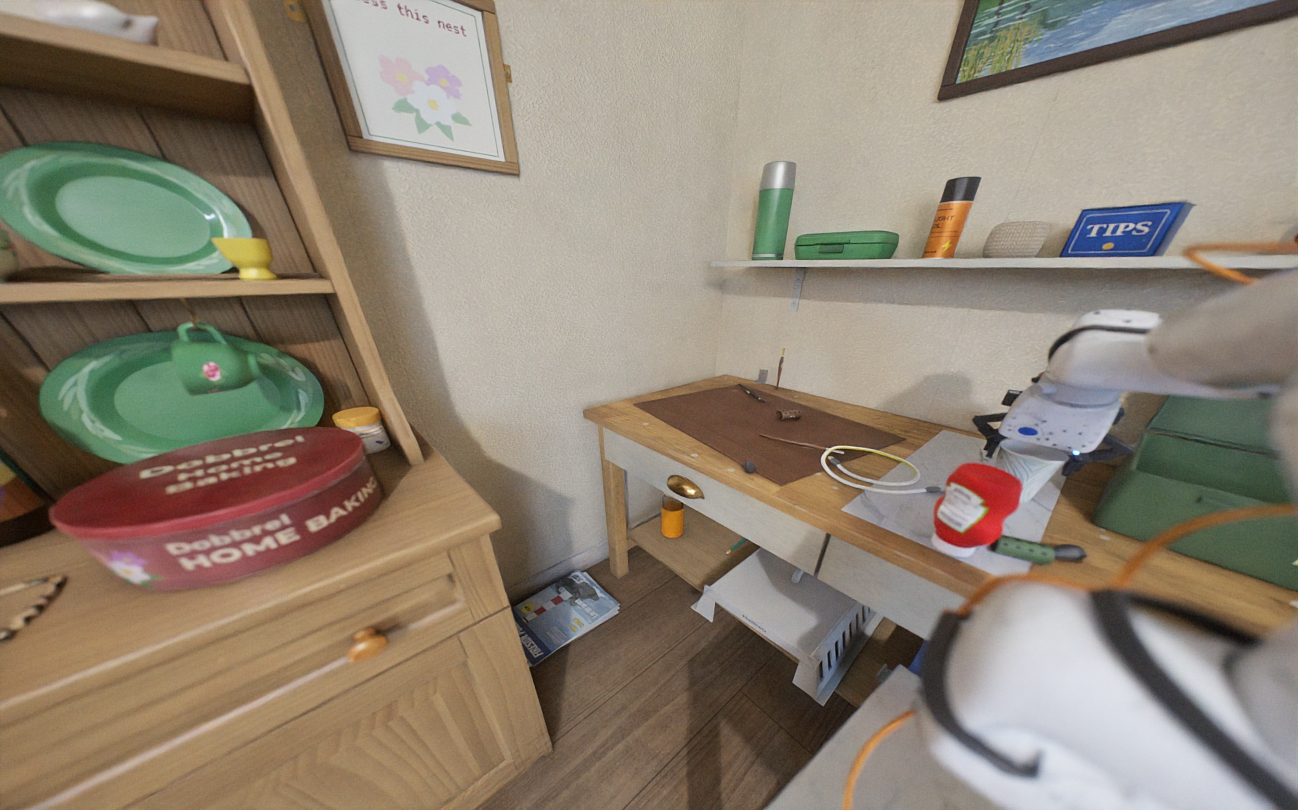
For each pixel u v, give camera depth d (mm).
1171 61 566
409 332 751
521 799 770
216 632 336
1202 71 552
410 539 437
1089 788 204
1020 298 768
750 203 1100
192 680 346
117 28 358
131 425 535
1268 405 577
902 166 829
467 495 521
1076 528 561
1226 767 146
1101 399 473
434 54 618
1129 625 172
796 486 666
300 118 561
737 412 993
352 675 444
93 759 323
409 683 500
